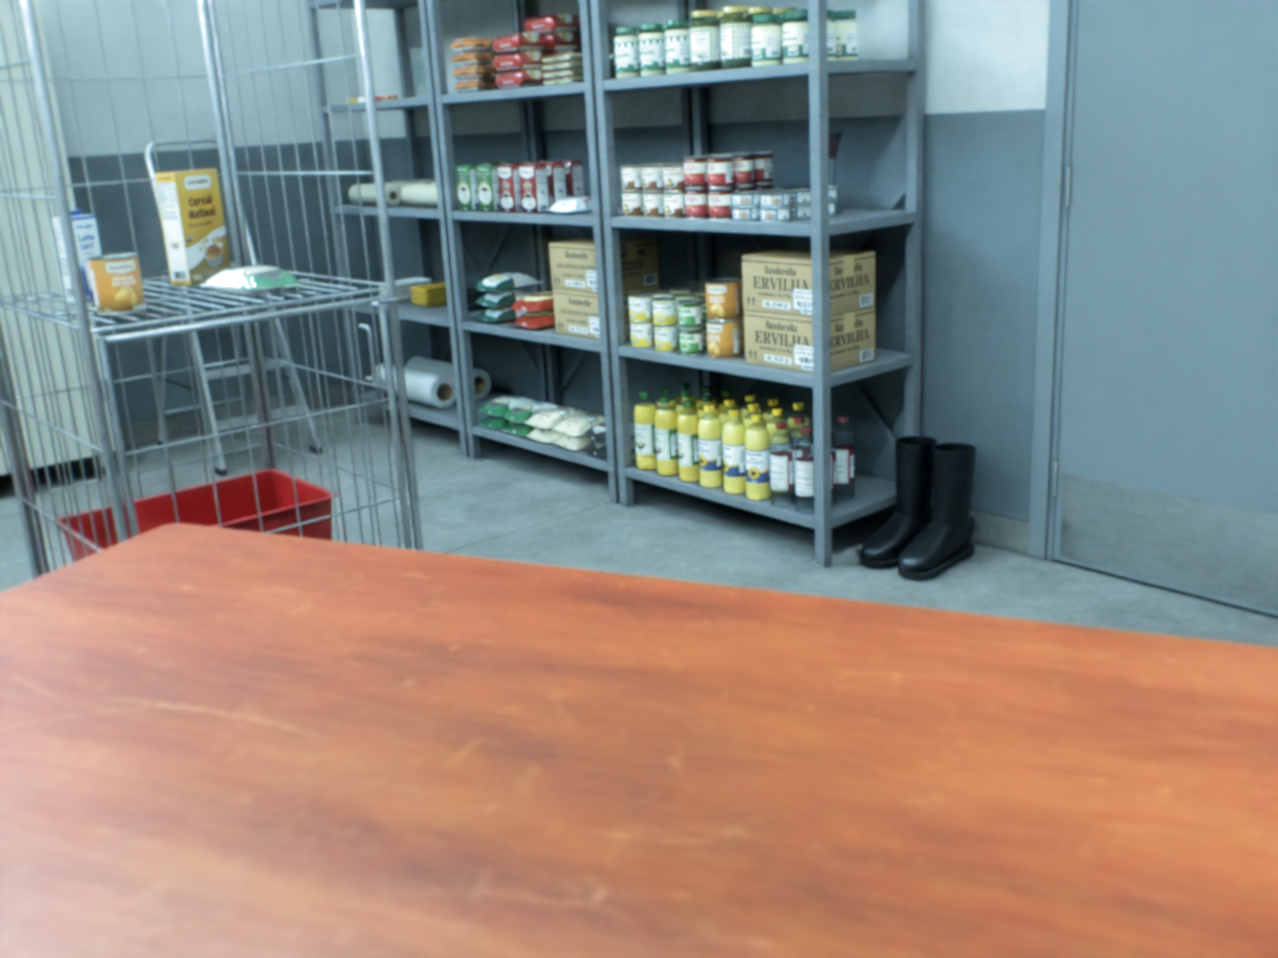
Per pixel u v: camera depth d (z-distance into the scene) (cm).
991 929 81.4
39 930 86.8
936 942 80.4
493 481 462.0
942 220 355.6
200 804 102.1
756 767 103.0
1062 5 312.9
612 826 95.6
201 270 308.2
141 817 100.6
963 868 88.0
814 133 324.5
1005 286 344.7
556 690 118.9
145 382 545.6
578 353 501.6
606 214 396.2
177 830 98.4
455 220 466.4
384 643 132.0
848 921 83.0
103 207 521.0
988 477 363.3
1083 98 315.2
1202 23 289.1
